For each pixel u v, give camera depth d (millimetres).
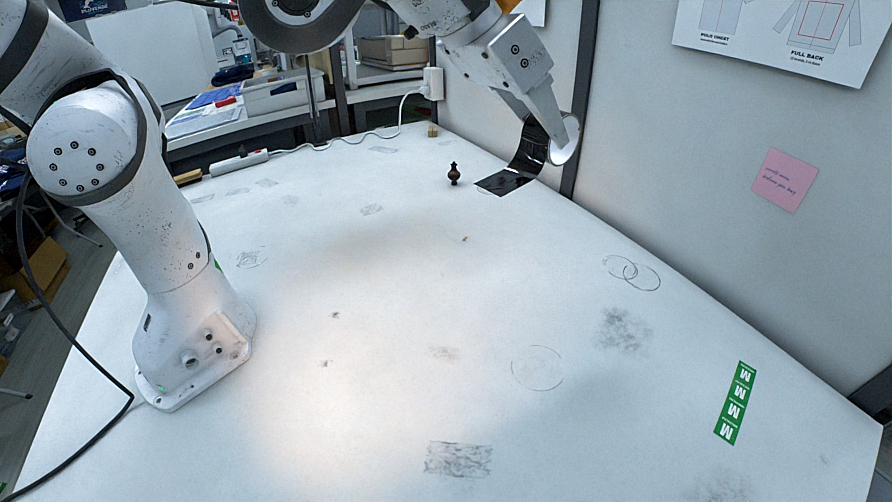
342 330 487
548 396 395
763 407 338
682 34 419
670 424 344
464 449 344
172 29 2217
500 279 573
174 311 359
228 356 426
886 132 240
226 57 4184
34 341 1234
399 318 507
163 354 349
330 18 196
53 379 1073
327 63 1090
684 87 463
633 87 552
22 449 803
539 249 638
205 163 1098
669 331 462
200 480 290
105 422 325
